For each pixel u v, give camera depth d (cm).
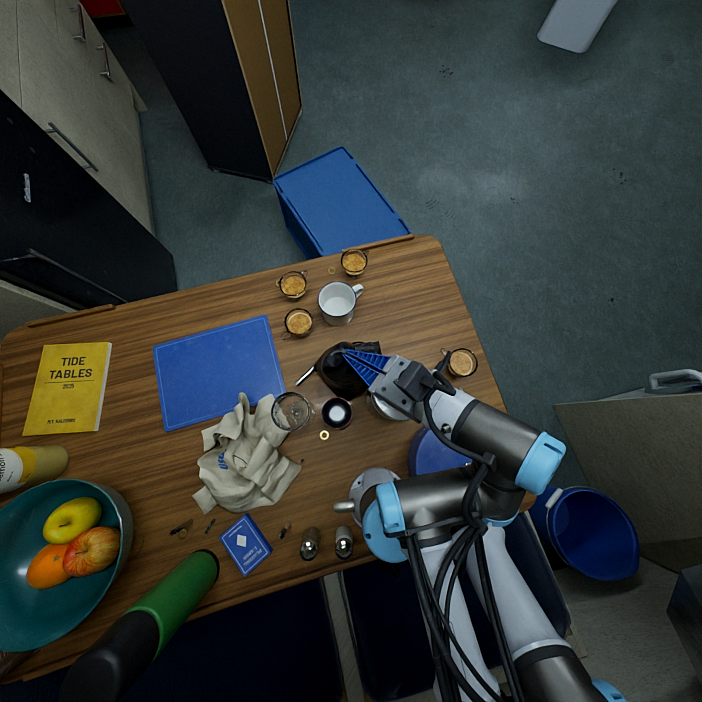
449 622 30.4
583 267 162.0
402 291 77.1
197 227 166.9
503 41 205.0
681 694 73.0
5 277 71.2
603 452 121.5
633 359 149.0
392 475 63.7
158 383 70.0
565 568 122.2
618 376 146.7
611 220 169.6
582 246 165.3
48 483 55.5
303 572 60.9
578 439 132.4
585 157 180.8
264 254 162.7
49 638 50.4
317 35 206.0
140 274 121.1
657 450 101.1
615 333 152.4
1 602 54.1
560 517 130.2
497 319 153.9
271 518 63.4
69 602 56.3
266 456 59.1
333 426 65.1
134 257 120.0
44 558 54.8
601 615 97.9
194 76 125.1
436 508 34.3
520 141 183.9
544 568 85.2
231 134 147.2
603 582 110.7
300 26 208.0
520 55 201.8
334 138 183.8
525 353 149.4
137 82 193.6
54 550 55.8
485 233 167.1
